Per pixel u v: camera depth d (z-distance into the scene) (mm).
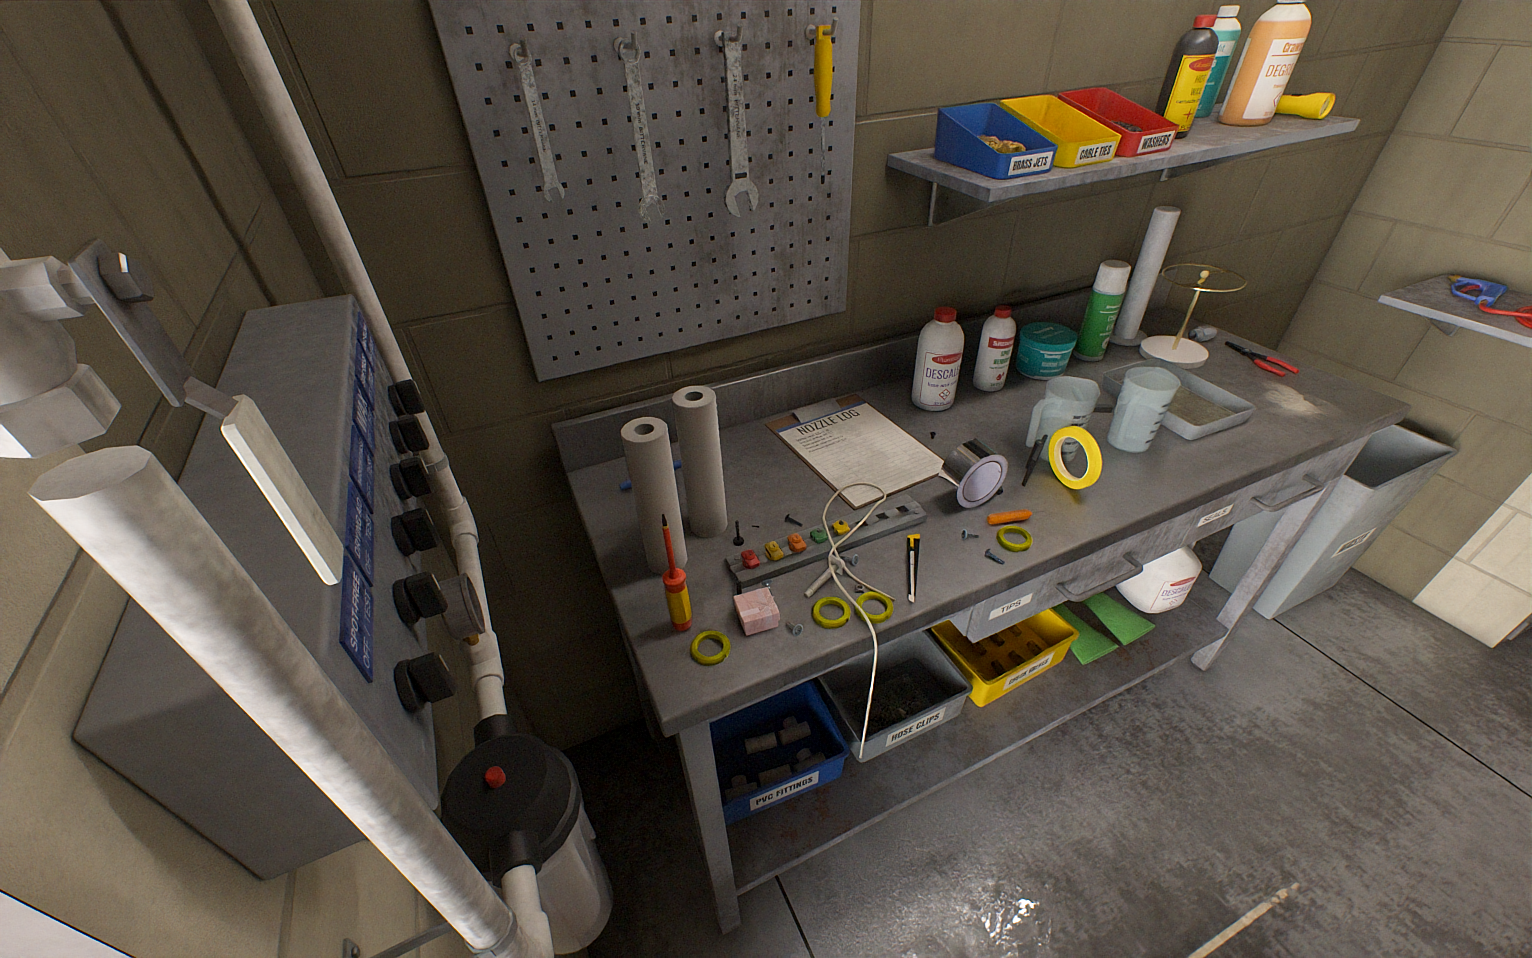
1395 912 1411
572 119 927
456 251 967
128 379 384
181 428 423
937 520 1089
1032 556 1017
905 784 1449
